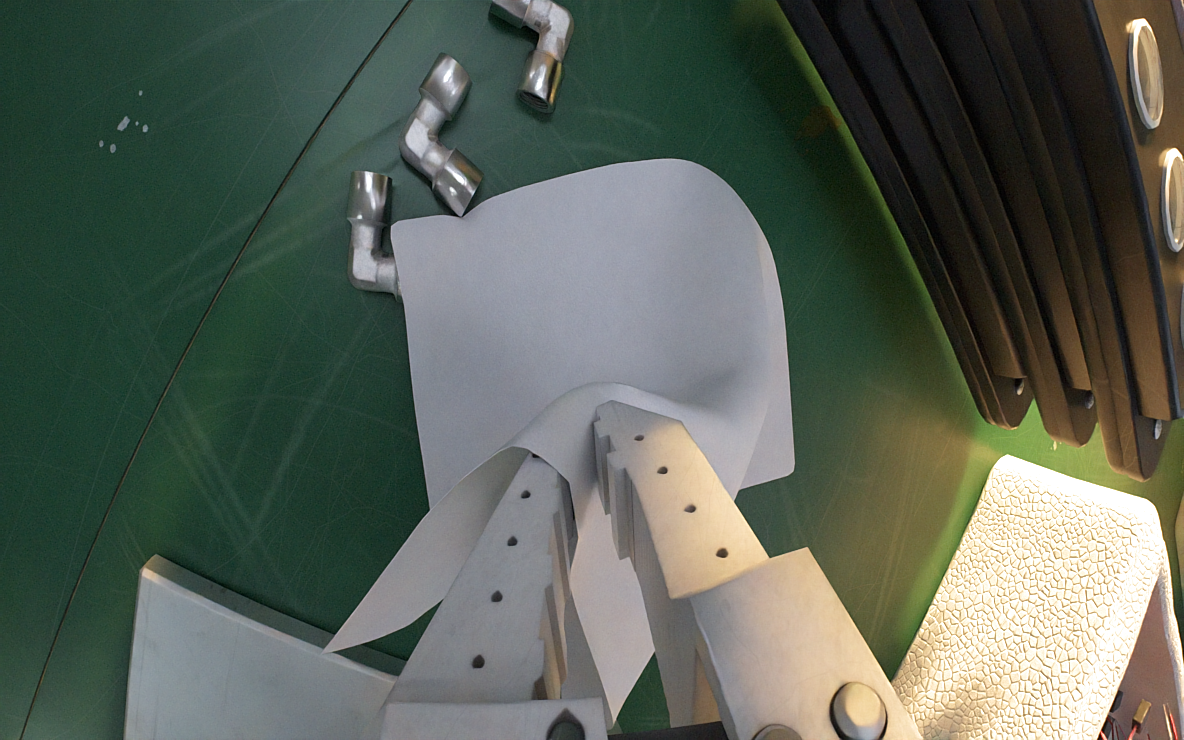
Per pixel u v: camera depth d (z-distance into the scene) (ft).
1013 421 0.648
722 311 0.541
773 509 0.717
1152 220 0.333
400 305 0.565
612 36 0.601
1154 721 0.849
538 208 0.590
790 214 0.686
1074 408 0.532
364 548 0.574
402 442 0.577
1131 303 0.380
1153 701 0.799
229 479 0.527
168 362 0.498
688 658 0.226
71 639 0.479
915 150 0.529
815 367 0.717
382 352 0.563
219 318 0.511
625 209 0.619
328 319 0.545
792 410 0.712
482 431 0.597
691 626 0.215
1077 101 0.336
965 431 0.824
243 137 0.503
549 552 0.293
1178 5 0.339
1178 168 0.347
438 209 0.567
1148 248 0.341
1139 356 0.397
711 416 0.433
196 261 0.499
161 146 0.477
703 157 0.645
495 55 0.568
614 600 0.439
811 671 0.182
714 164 0.650
